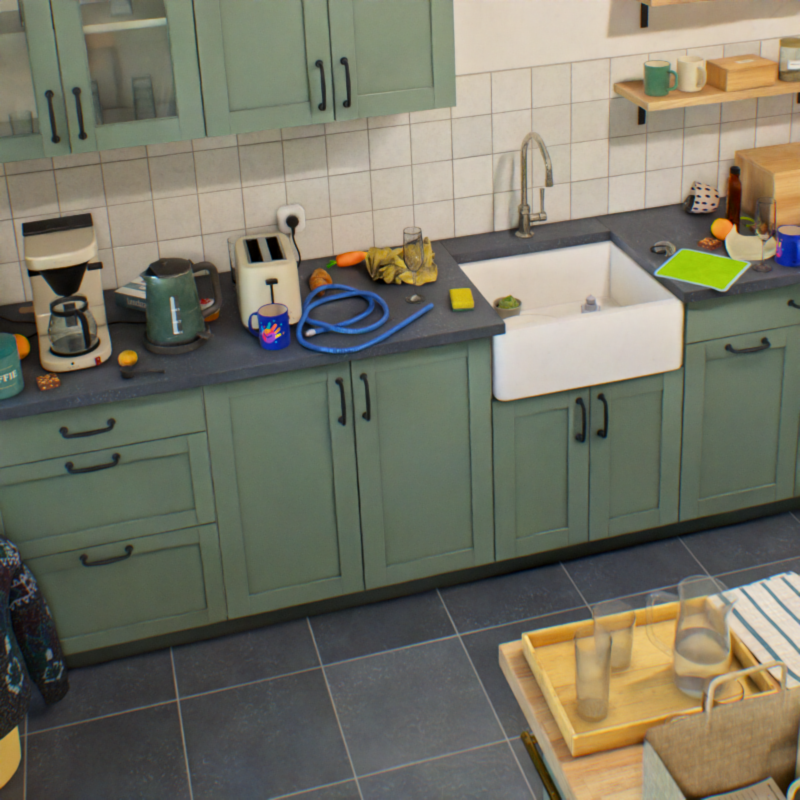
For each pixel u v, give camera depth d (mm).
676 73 3624
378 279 3592
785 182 3753
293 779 2999
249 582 3393
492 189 3841
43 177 3455
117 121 3322
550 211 3922
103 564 3194
